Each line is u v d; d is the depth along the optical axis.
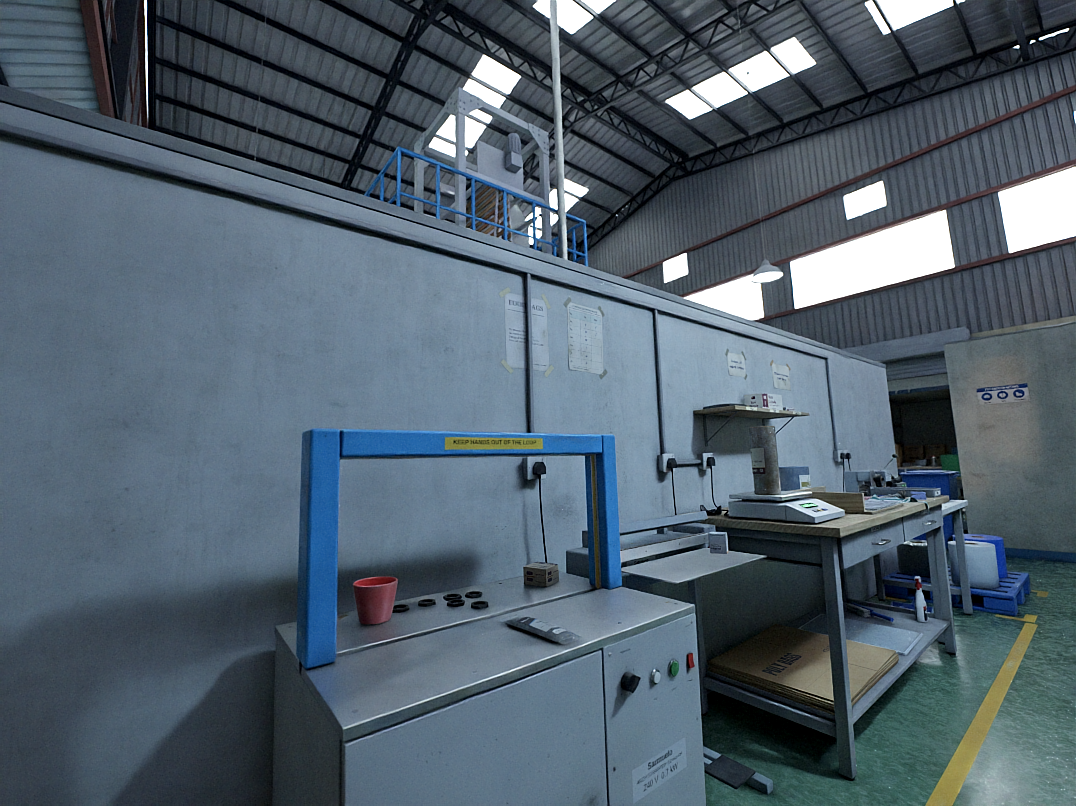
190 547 1.128
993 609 3.240
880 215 9.892
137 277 1.124
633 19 8.936
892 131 9.774
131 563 1.057
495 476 1.689
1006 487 4.935
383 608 1.156
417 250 1.602
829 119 10.791
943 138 9.073
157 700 1.054
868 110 10.152
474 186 4.472
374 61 10.083
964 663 2.492
